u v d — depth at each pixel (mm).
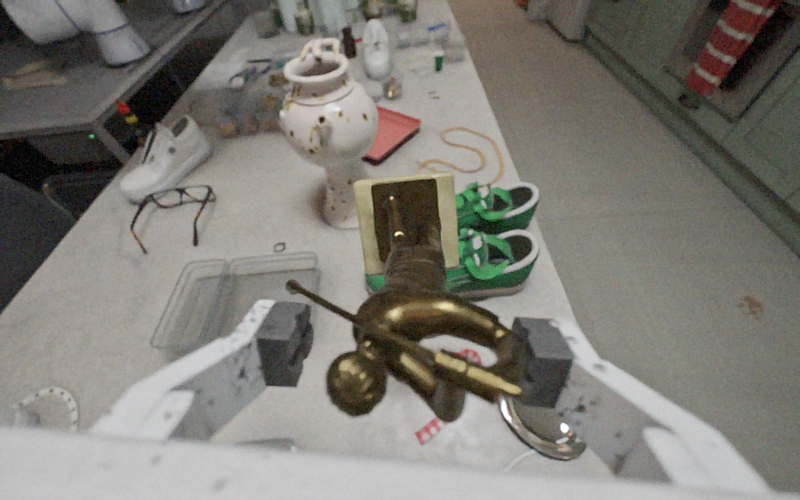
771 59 1273
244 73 1153
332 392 66
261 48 1297
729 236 1379
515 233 462
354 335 87
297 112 445
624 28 2122
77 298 580
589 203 1582
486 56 2750
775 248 1320
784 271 1254
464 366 58
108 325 536
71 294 587
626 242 1416
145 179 709
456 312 80
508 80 2446
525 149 1900
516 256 503
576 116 2055
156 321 531
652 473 53
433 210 202
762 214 1405
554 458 360
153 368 479
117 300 567
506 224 516
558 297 481
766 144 1338
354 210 599
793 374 1033
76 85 1396
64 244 676
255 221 657
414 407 408
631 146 1815
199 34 3208
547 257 527
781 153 1286
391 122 824
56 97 1333
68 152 1853
